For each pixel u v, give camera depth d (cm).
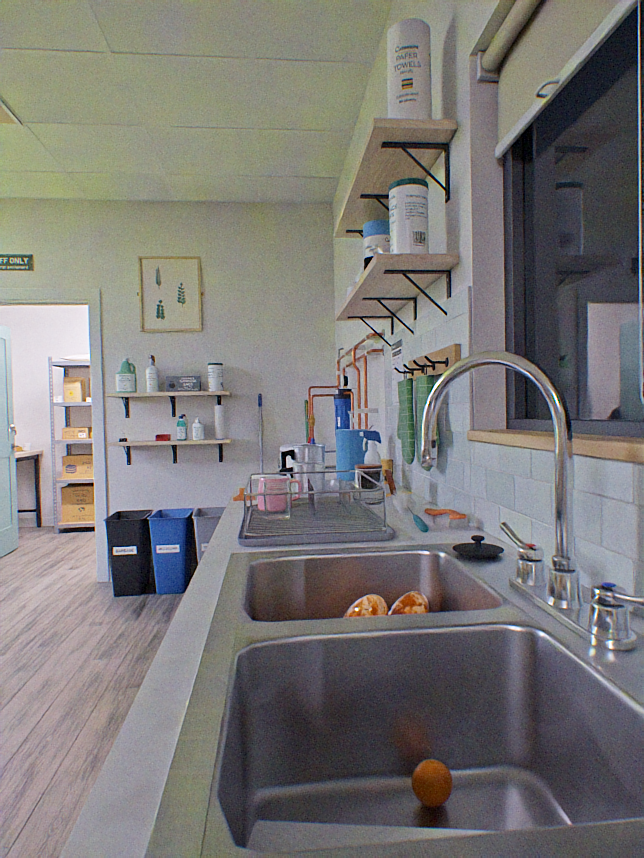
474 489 136.0
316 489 186.9
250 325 413.2
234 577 97.4
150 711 54.2
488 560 104.8
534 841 36.6
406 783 72.1
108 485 406.2
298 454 200.7
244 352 413.3
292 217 414.2
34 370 618.4
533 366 78.9
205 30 227.1
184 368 409.3
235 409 413.7
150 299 404.6
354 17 221.5
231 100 278.1
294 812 67.7
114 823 39.3
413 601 108.3
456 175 146.3
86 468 590.8
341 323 382.7
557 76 104.6
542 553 86.4
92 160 339.8
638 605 61.2
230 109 286.3
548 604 77.1
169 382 394.8
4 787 182.0
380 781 72.1
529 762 73.0
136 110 284.7
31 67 248.6
